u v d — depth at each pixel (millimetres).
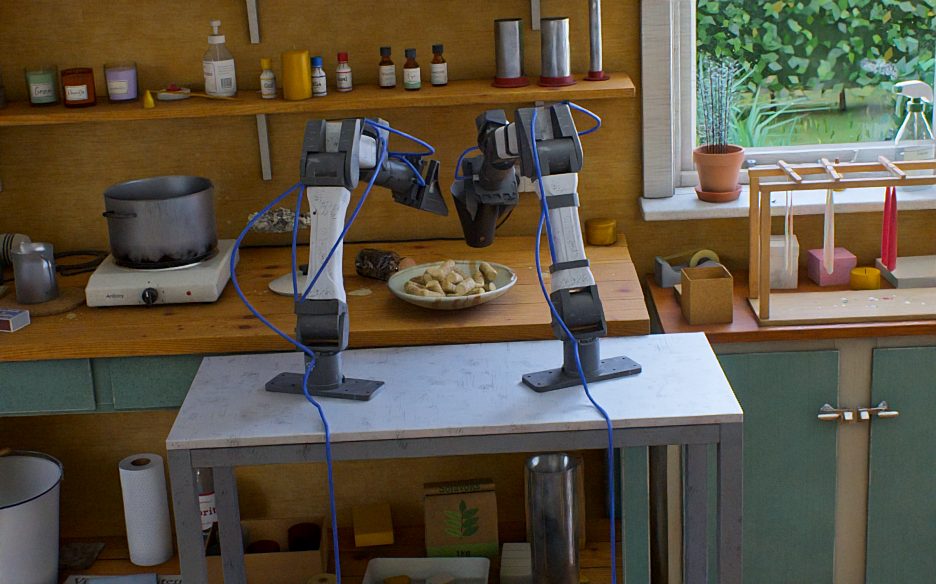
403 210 3418
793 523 3168
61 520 3663
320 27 3301
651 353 2715
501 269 3009
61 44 3323
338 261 2620
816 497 3149
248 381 2681
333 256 2601
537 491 3093
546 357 2722
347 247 3387
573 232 2593
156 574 3334
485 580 3269
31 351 2854
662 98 3300
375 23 3296
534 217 3417
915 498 3145
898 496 3145
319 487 3623
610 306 2892
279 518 3413
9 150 3396
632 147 3365
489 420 2453
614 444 2446
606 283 3033
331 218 2611
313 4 3286
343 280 3115
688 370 2624
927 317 3034
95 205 3429
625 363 2644
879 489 3141
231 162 3393
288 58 3149
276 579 3270
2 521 3169
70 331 2911
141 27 3309
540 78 3200
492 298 2882
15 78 3347
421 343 2834
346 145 2634
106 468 3620
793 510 3159
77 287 3157
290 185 3406
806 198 3299
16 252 3084
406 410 2512
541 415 2462
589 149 3368
